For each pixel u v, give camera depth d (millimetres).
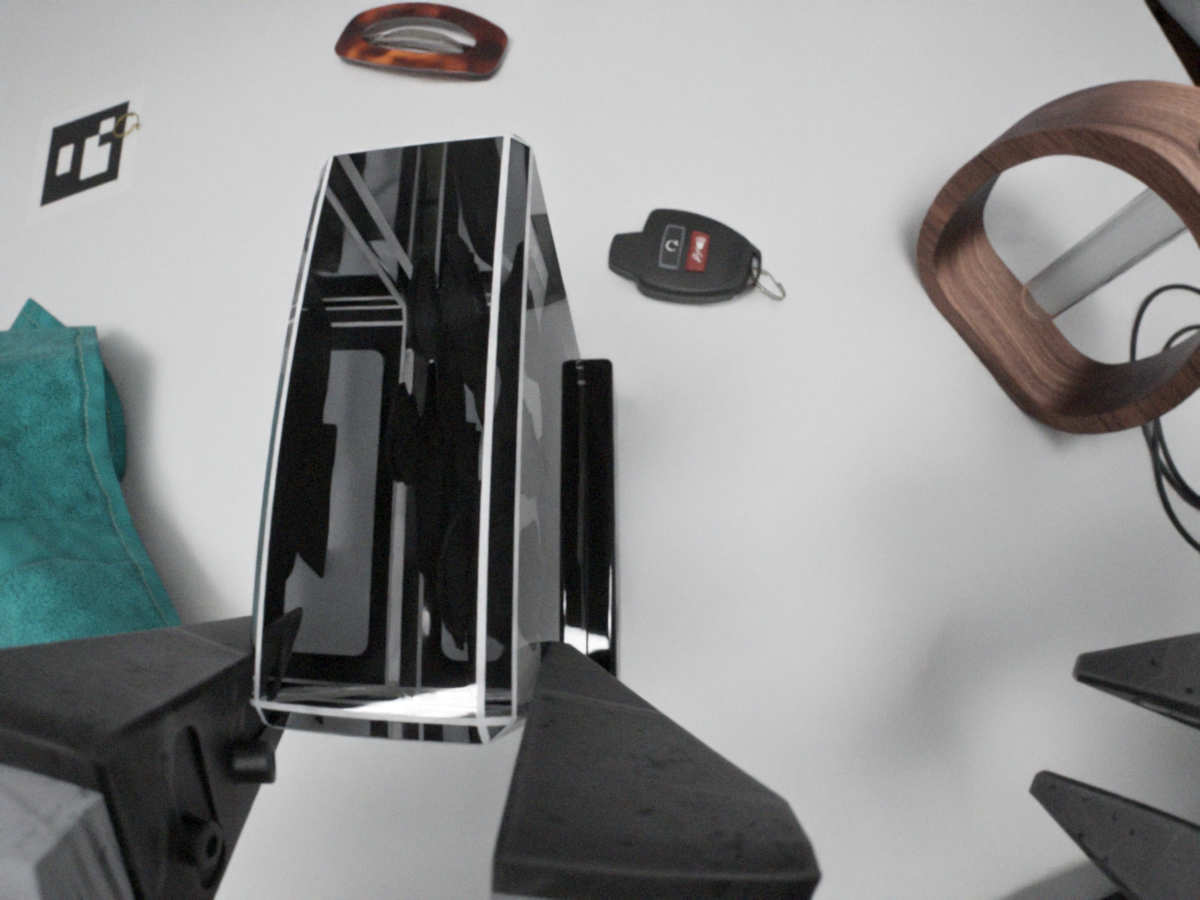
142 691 59
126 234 306
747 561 277
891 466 285
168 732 57
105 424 246
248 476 282
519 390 89
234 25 335
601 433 189
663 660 268
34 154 319
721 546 278
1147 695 79
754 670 268
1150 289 306
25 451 211
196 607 269
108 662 64
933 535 279
